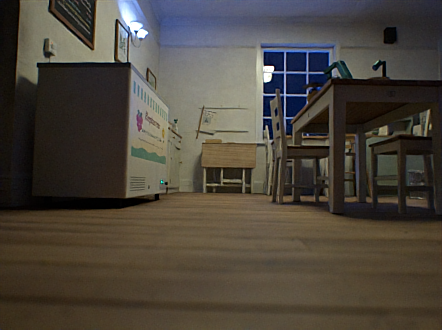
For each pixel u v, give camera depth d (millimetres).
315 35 4829
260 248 762
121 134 1751
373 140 4359
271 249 753
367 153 4360
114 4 3079
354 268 589
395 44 4782
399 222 1322
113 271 542
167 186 3686
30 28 1839
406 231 1080
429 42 4767
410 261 647
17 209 1569
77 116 1764
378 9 4501
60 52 2156
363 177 2740
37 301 411
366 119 2572
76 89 1773
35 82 1894
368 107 2169
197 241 833
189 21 4876
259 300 422
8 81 1726
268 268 583
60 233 909
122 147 1747
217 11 4652
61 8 2139
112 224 1119
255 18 4799
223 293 446
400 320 366
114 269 554
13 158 1718
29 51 1833
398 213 1751
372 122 2568
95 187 1740
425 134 2123
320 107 1946
